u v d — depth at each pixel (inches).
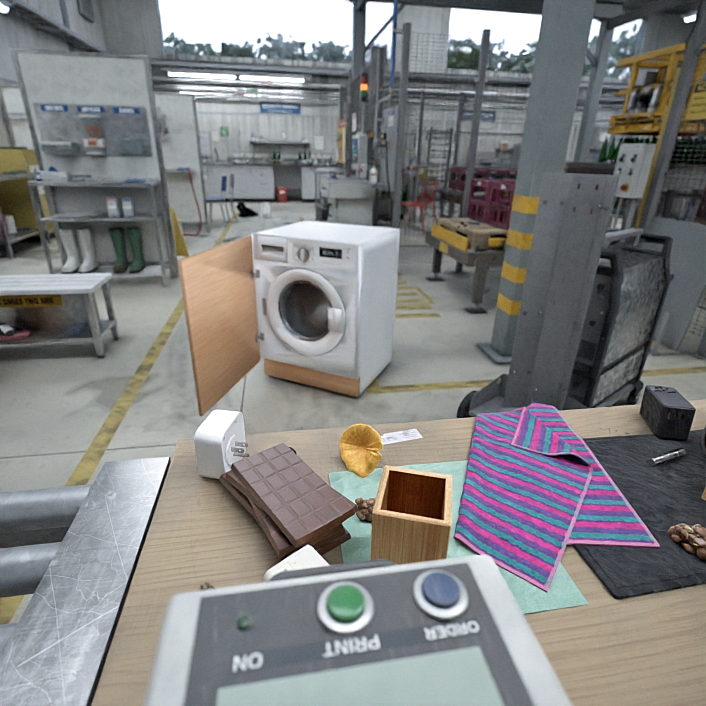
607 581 17.91
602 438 27.06
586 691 14.38
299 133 448.75
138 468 24.00
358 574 10.69
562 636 16.01
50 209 163.50
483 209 157.82
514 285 105.82
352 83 261.87
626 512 21.33
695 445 26.64
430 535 15.66
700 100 115.22
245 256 86.37
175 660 8.80
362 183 194.19
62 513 22.00
